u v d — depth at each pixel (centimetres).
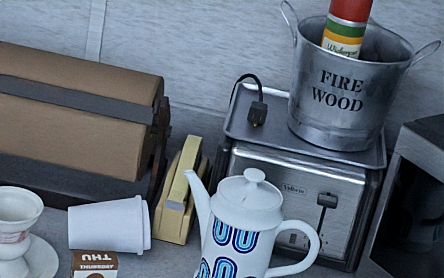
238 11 159.6
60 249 137.5
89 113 142.4
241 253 124.6
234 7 159.4
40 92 142.0
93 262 125.8
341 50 140.8
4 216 128.7
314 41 150.0
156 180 151.4
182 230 142.6
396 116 164.1
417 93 161.6
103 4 162.2
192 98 168.3
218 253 125.9
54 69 144.9
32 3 164.5
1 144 145.3
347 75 135.1
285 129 146.6
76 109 142.5
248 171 124.1
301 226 124.1
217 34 162.1
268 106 153.4
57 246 138.1
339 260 143.5
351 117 139.1
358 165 139.3
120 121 142.2
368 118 140.0
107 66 148.4
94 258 126.6
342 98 137.3
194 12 160.9
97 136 142.9
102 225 134.5
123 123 142.2
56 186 153.3
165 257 140.6
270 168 138.3
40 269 130.3
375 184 136.4
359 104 137.8
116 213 135.2
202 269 129.6
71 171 158.6
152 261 139.1
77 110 142.5
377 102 138.7
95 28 164.5
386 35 148.8
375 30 149.8
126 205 136.3
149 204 148.4
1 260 126.2
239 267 125.6
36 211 126.8
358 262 143.0
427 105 162.4
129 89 144.0
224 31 161.6
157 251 141.7
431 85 160.6
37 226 141.8
